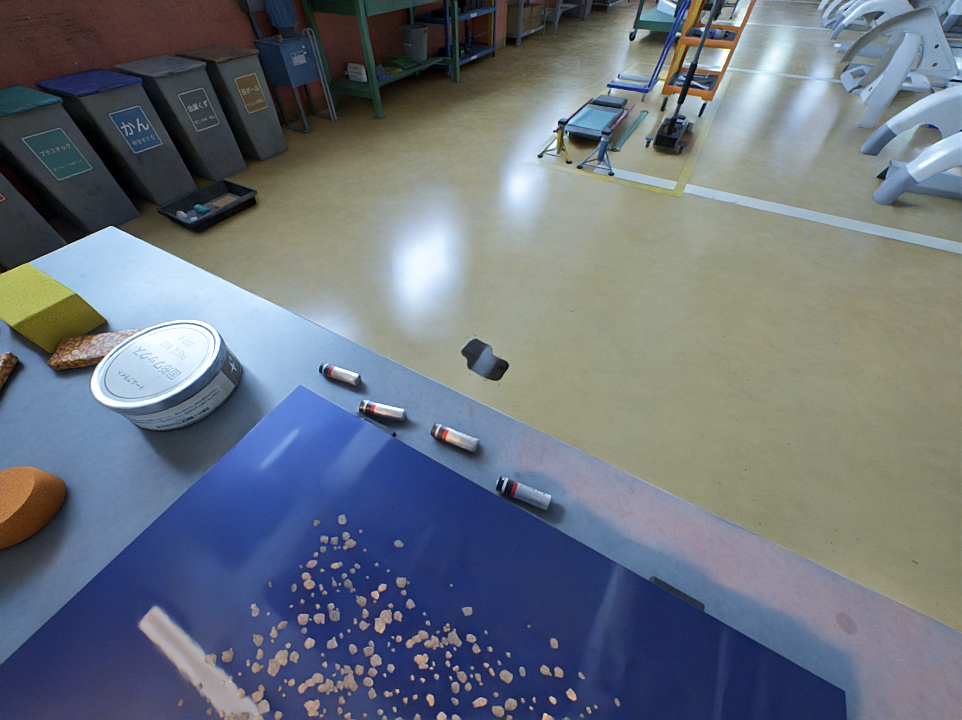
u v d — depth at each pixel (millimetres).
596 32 5537
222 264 1795
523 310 1578
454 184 2338
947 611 887
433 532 291
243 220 2061
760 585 286
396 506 304
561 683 233
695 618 255
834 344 1448
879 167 2486
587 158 2439
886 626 269
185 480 341
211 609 259
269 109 2466
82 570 293
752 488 1081
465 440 351
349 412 362
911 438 1184
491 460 353
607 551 301
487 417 383
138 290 517
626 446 1168
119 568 275
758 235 1951
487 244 1902
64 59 1898
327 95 2958
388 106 3331
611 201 2192
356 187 2314
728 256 1829
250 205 2158
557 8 5240
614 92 3590
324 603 261
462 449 360
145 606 260
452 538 288
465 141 2796
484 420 381
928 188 2216
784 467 1122
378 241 1922
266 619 255
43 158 1684
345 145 2751
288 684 233
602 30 5638
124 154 1922
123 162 1972
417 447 362
